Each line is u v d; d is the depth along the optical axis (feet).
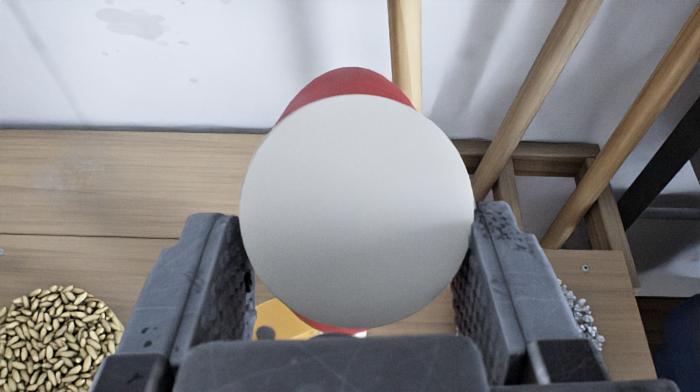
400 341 0.175
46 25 1.522
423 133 0.367
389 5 1.140
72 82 1.717
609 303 1.475
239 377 0.166
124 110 1.827
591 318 1.334
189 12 1.476
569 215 1.821
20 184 1.687
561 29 1.278
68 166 1.730
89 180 1.698
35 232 1.588
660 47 1.532
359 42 1.553
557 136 1.885
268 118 1.845
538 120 1.816
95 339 1.289
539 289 0.313
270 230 0.363
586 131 1.857
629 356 1.390
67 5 1.462
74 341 1.281
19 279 1.500
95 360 1.265
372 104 0.364
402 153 0.366
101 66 1.655
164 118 1.858
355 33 1.525
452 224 0.370
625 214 1.875
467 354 0.169
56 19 1.503
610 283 1.509
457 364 0.166
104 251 1.554
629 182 2.110
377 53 1.586
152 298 0.322
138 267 1.526
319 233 0.365
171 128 1.903
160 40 1.563
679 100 1.712
